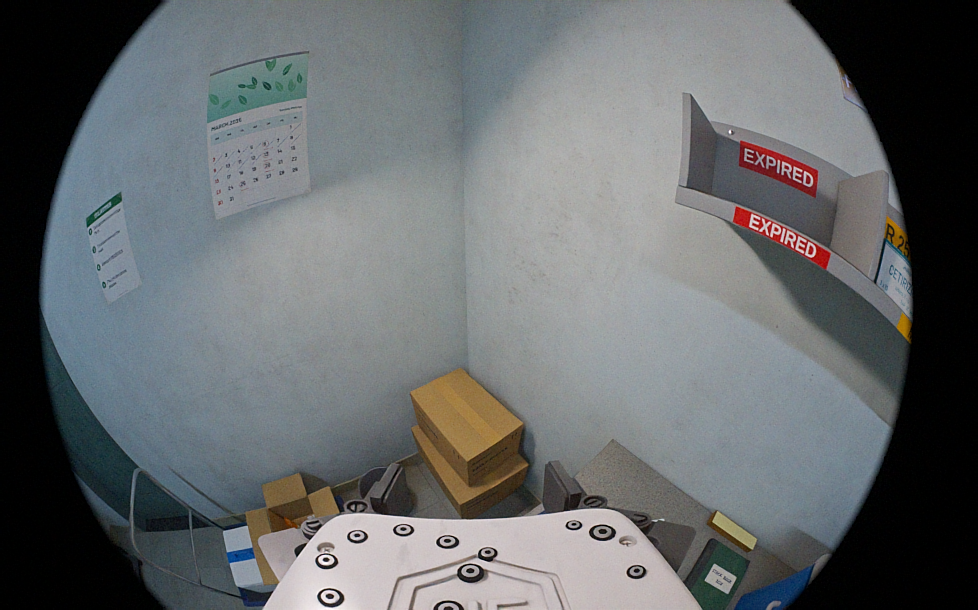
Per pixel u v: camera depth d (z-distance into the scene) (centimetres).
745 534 23.7
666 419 49.6
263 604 35.9
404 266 91.2
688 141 18.8
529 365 90.3
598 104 41.8
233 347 63.7
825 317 16.2
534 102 54.2
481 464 86.3
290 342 76.4
